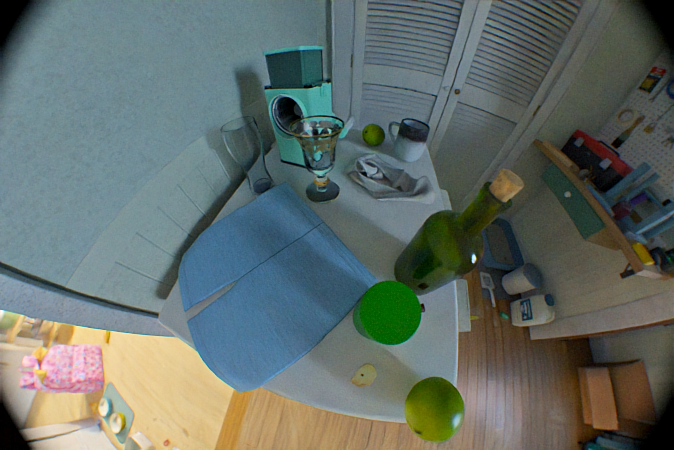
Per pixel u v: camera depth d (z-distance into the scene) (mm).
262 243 272
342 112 943
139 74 127
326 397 149
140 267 199
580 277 490
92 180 113
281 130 332
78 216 100
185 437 413
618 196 284
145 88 145
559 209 701
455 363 163
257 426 532
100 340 593
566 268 595
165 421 435
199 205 326
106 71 85
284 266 249
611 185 314
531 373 565
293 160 398
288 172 395
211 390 612
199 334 179
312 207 327
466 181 1101
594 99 310
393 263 258
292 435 521
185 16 139
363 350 184
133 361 592
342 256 261
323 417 589
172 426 430
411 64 646
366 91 827
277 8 318
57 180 70
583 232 363
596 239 329
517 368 611
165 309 195
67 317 73
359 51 645
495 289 956
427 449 445
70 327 547
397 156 422
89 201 113
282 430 534
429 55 583
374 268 253
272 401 626
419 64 625
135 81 126
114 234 152
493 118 694
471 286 995
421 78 676
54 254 72
